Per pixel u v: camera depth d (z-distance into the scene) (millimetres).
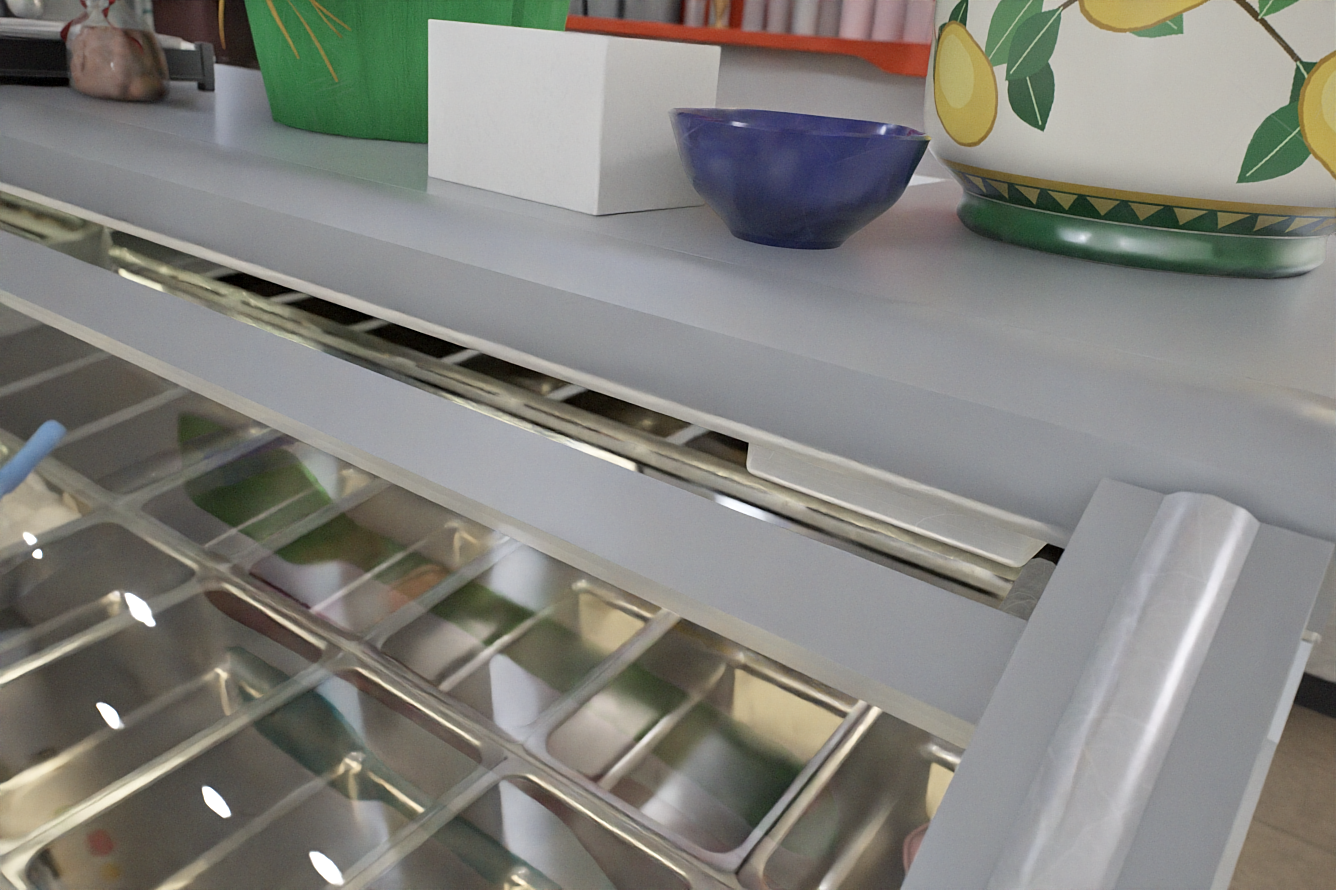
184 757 1009
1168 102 423
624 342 409
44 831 928
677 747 1170
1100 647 269
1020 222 499
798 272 405
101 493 1457
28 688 1128
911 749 1144
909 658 315
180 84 966
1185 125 423
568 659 1301
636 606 1376
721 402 387
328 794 1125
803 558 348
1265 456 286
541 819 998
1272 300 430
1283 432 287
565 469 404
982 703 300
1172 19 413
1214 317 389
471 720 1061
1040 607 283
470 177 538
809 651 326
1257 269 468
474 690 1260
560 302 424
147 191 597
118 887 982
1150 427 302
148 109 743
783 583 344
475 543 1524
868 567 339
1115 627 270
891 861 1033
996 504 332
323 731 1135
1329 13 400
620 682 1119
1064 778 249
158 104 781
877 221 548
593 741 1103
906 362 343
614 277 413
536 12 702
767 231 446
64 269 619
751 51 3534
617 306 406
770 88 3524
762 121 507
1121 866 239
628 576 372
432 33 532
